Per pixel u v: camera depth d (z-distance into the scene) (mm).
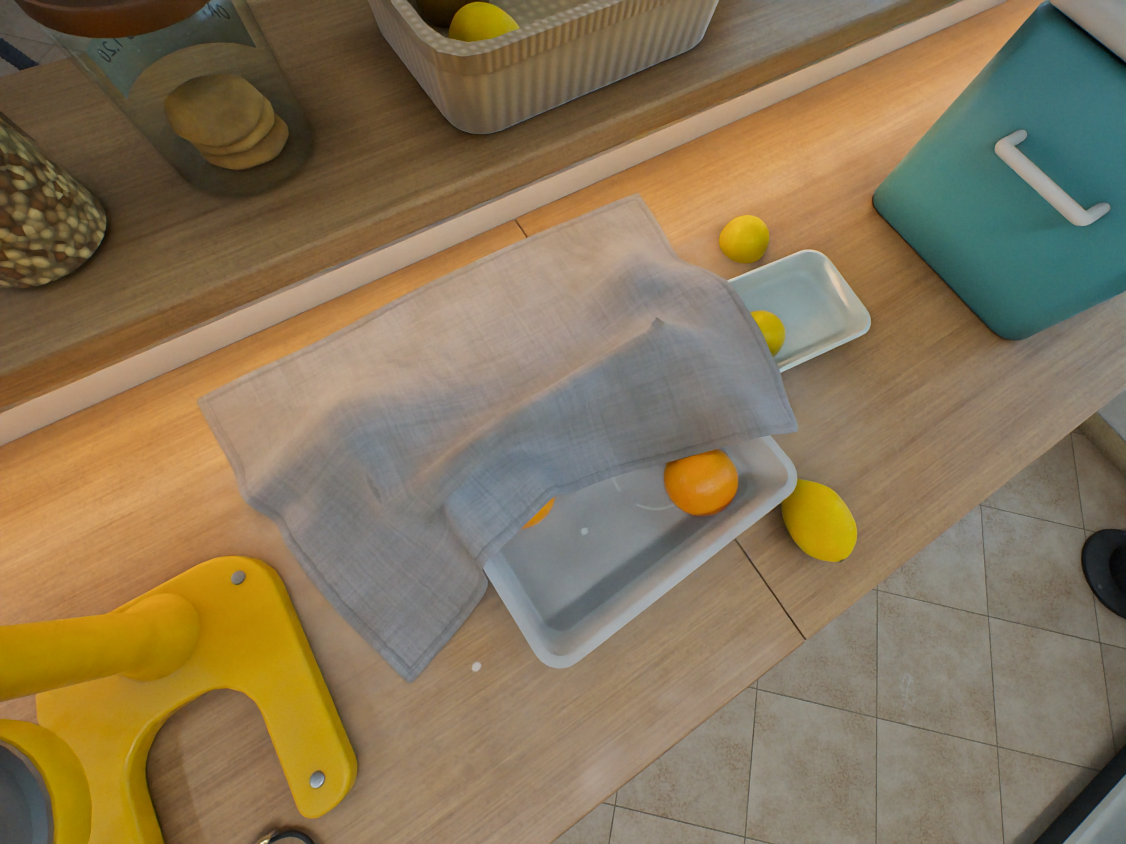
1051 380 534
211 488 438
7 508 421
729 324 489
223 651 377
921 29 695
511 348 502
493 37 358
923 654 1280
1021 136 436
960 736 1221
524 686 402
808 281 548
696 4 402
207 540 423
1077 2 374
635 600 430
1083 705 1264
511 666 407
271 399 468
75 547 415
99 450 443
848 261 570
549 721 395
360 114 400
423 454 419
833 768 1180
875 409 508
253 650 379
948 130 489
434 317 508
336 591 415
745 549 452
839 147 630
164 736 375
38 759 215
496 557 435
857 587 447
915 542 464
